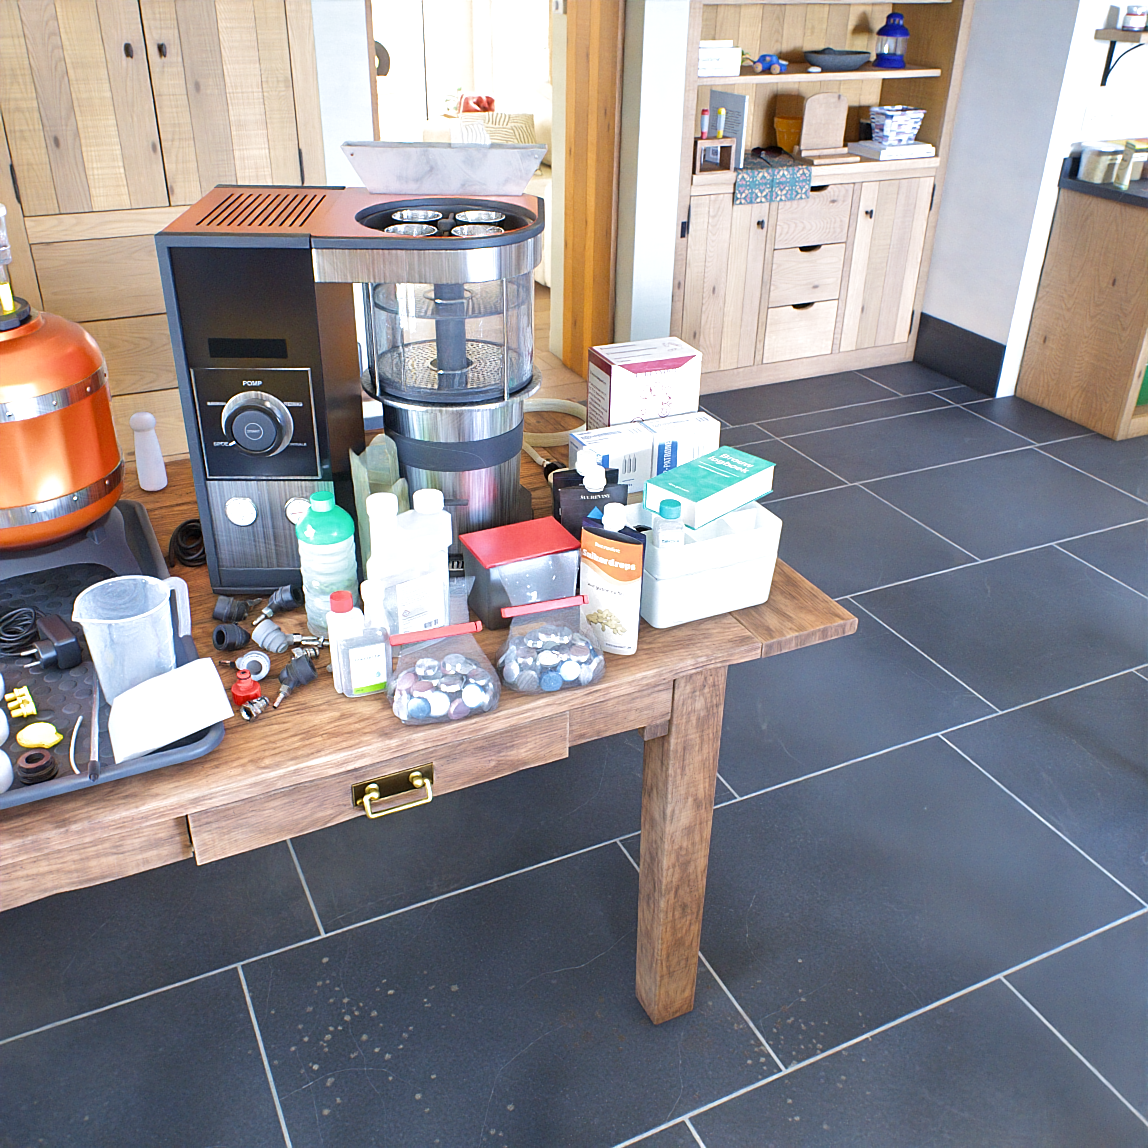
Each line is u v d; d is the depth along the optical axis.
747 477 1.623
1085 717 2.723
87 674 1.467
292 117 3.428
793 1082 1.841
